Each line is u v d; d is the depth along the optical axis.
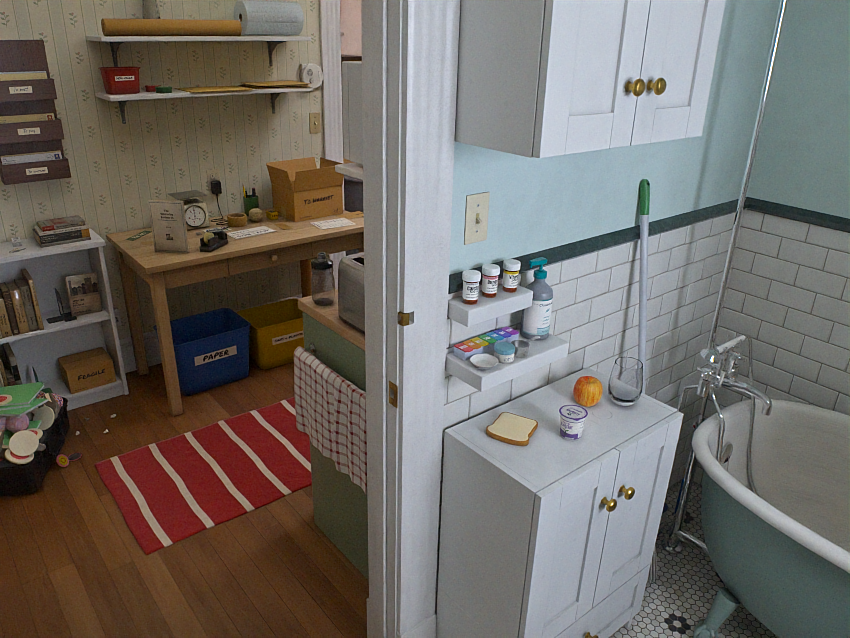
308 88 3.380
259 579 2.225
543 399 1.793
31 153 2.896
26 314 2.896
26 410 2.636
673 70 1.386
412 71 1.243
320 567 2.282
